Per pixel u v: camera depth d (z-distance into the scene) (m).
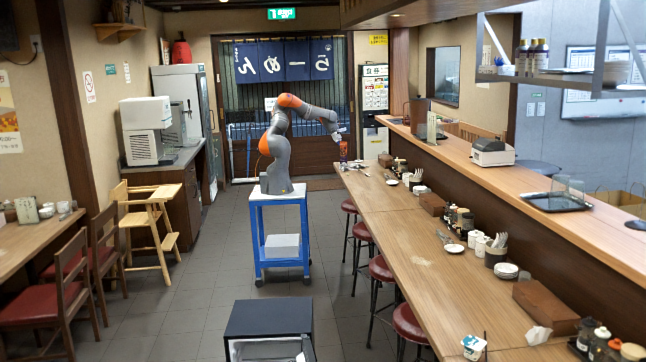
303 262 3.559
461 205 2.526
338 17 6.359
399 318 2.096
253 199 3.418
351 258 4.063
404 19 2.772
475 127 4.693
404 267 1.975
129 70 4.559
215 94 6.443
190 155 4.524
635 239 1.279
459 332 1.503
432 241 2.230
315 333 2.990
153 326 3.140
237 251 4.311
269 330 2.100
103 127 3.777
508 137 4.166
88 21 3.597
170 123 4.246
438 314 1.612
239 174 6.836
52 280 3.057
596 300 1.452
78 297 2.760
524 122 4.049
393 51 3.759
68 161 3.344
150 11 5.503
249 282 3.707
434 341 1.466
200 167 5.556
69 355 2.564
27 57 3.140
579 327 1.355
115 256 3.354
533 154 4.139
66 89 3.213
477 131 4.655
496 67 2.337
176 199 4.181
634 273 1.114
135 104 3.977
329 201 5.656
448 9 2.184
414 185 2.993
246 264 4.032
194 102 5.396
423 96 6.542
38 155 3.319
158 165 4.151
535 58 2.013
